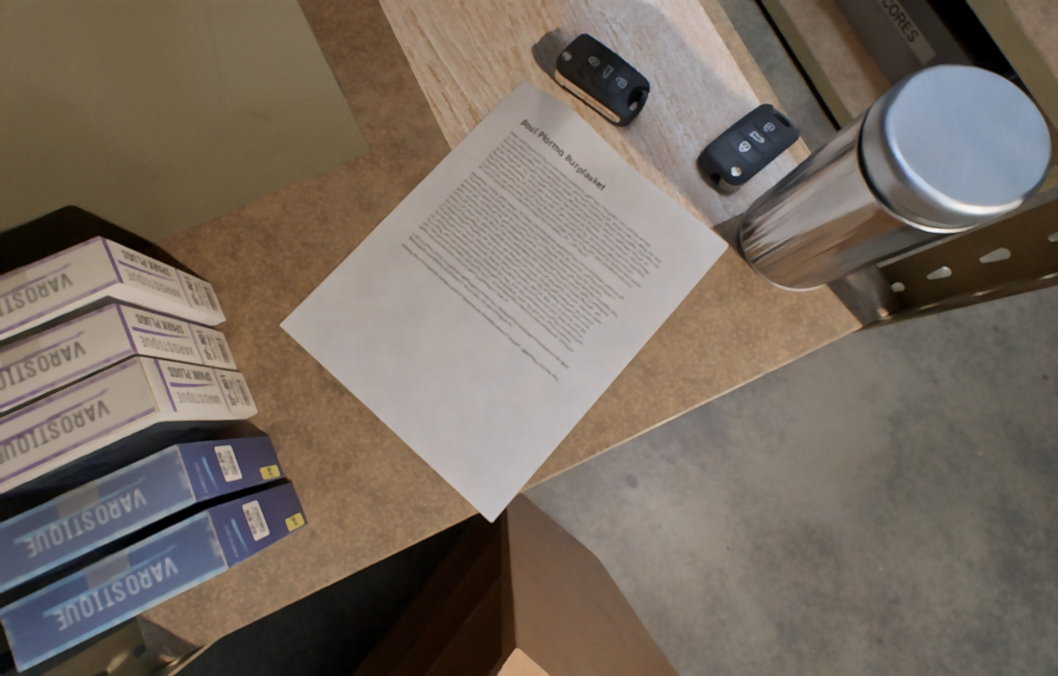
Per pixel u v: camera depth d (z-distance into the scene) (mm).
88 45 220
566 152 380
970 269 311
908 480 1243
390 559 1204
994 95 239
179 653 327
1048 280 250
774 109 379
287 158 348
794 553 1213
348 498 343
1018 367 1291
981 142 234
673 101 393
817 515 1228
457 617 726
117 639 312
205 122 288
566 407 354
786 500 1233
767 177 383
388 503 343
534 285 367
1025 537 1223
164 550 239
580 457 349
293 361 358
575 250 372
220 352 344
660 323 364
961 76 241
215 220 375
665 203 378
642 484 1237
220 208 368
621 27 403
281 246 372
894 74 1307
